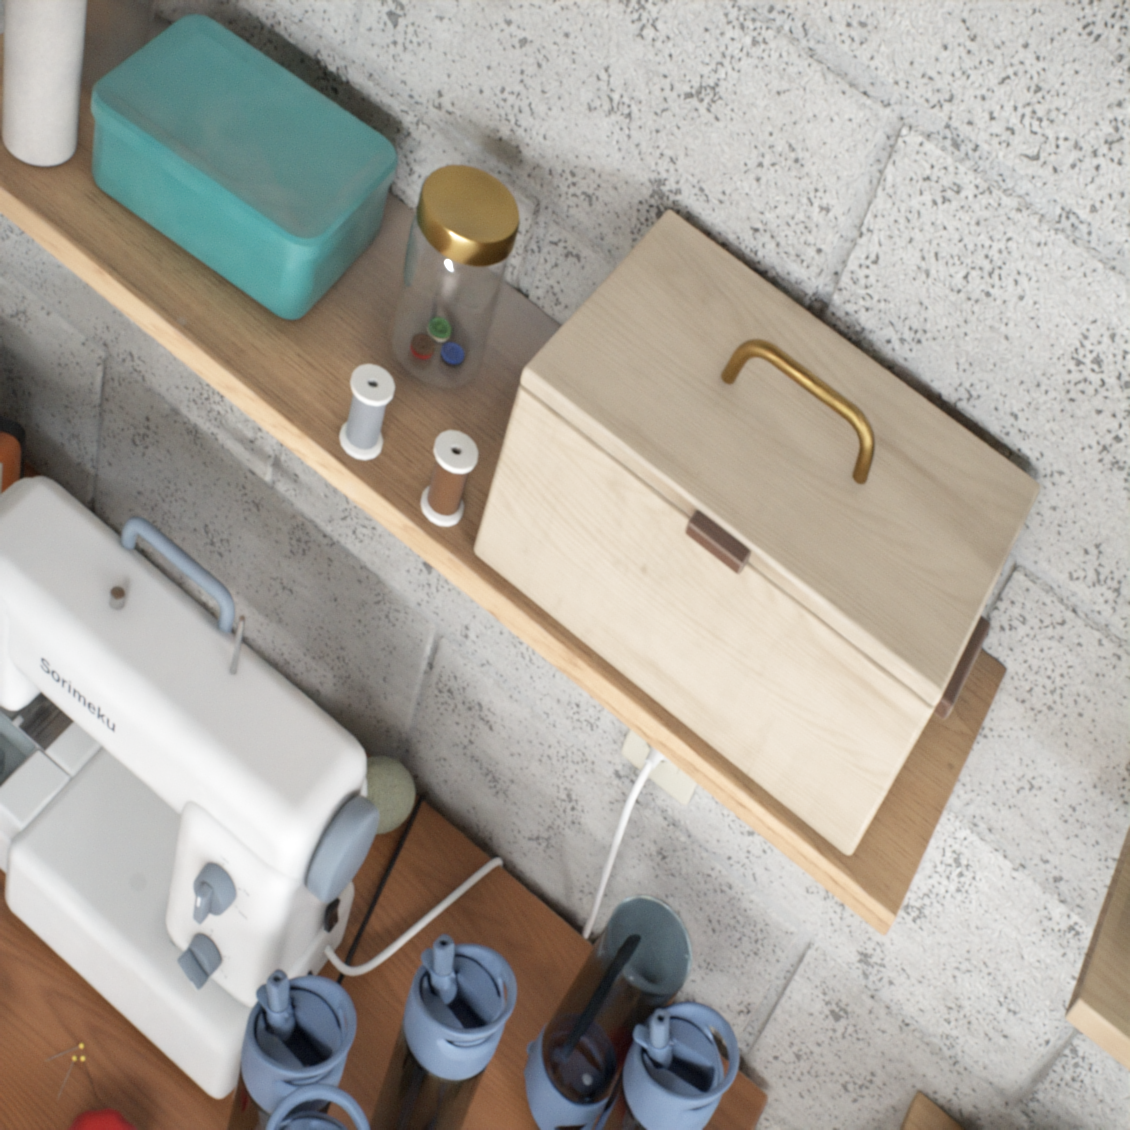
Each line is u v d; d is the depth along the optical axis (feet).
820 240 3.686
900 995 4.603
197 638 4.195
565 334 3.423
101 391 5.330
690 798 4.683
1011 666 3.918
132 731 4.098
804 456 3.416
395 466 3.729
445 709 5.102
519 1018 4.905
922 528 3.391
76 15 3.758
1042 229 3.401
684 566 3.335
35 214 3.866
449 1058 4.040
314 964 4.638
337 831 4.032
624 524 3.371
